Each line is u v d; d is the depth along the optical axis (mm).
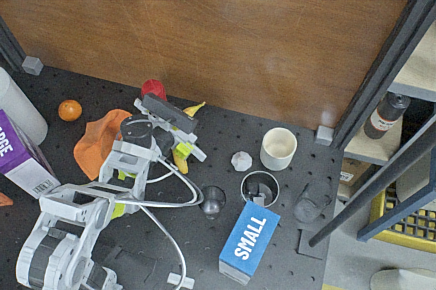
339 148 1080
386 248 1772
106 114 1129
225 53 908
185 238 997
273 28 795
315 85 926
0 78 906
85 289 730
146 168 794
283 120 1107
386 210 1733
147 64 1037
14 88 926
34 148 990
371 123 1336
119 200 642
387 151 1379
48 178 993
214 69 976
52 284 544
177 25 866
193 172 1063
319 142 1084
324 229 834
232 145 1092
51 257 543
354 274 1730
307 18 748
